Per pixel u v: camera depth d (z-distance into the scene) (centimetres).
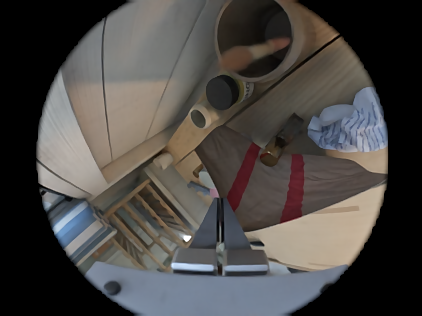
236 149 19.2
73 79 11.5
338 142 16.1
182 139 42.2
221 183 15.7
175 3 12.0
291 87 18.9
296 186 14.5
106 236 32.8
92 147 25.1
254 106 23.7
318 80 16.5
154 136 49.1
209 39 21.8
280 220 9.7
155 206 67.0
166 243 221.4
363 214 20.5
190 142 40.6
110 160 38.2
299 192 13.4
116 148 34.4
